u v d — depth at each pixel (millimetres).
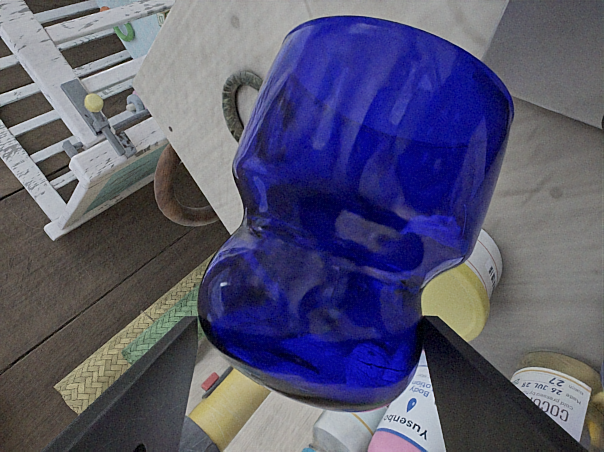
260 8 281
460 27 206
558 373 265
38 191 1032
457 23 206
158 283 1230
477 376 87
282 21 275
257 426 594
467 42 208
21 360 1001
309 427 527
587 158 203
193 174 481
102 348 958
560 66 176
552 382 261
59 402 1036
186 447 337
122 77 619
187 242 1305
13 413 979
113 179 803
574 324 261
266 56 302
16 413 982
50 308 1054
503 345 311
